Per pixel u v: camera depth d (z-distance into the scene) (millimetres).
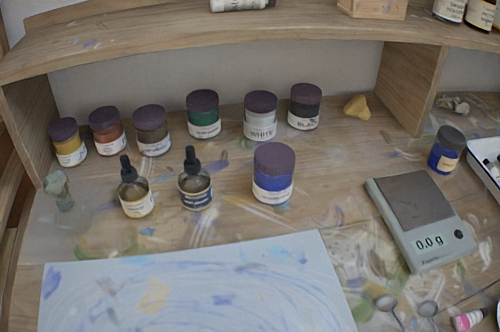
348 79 756
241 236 460
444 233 431
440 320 350
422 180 507
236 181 539
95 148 598
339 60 717
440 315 356
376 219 481
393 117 688
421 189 492
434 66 524
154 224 471
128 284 390
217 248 438
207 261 422
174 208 495
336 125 658
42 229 450
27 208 655
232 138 619
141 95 676
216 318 363
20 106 442
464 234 427
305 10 486
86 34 425
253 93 592
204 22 431
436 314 357
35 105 503
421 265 394
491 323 332
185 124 653
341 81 756
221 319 362
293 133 633
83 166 560
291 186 492
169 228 467
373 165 571
